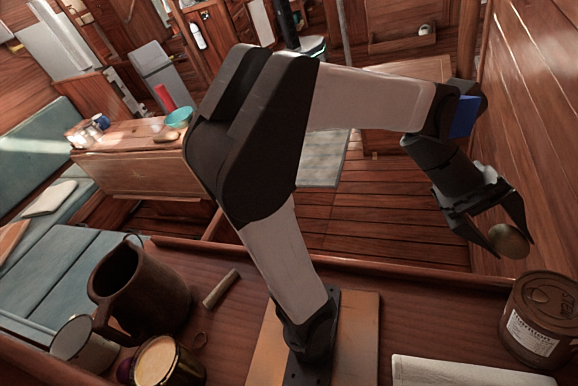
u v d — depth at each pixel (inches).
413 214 64.37
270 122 7.68
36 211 78.11
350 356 17.73
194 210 80.09
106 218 86.78
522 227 15.02
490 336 16.77
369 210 68.74
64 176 93.43
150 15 161.75
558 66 19.11
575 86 16.99
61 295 54.74
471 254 52.49
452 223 16.25
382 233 63.33
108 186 79.13
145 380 16.71
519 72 26.80
